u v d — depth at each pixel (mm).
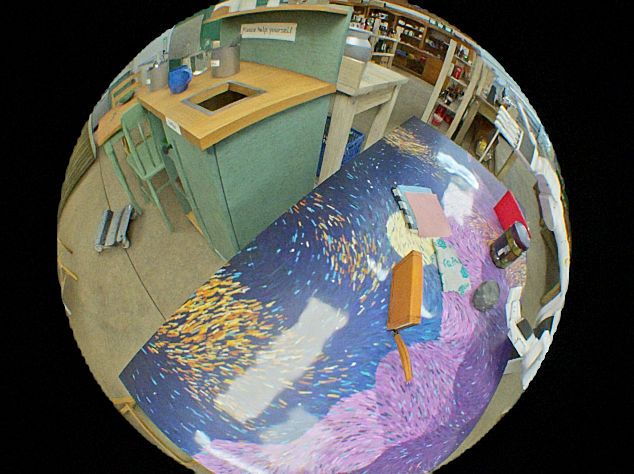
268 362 352
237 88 529
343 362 367
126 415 535
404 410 321
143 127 1868
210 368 328
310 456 261
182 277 1141
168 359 318
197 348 342
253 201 687
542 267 1588
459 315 432
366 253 484
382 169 633
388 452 267
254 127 481
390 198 576
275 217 878
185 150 527
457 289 449
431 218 542
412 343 394
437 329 412
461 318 429
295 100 502
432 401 329
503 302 460
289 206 915
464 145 2010
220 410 290
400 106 2629
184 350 334
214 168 468
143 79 1773
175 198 1401
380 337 396
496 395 887
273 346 368
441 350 389
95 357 694
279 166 677
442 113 2288
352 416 314
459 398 328
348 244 489
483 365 368
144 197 1302
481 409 299
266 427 287
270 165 637
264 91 488
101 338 804
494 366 363
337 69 518
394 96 1078
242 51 629
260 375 338
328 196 550
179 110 428
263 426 288
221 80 535
